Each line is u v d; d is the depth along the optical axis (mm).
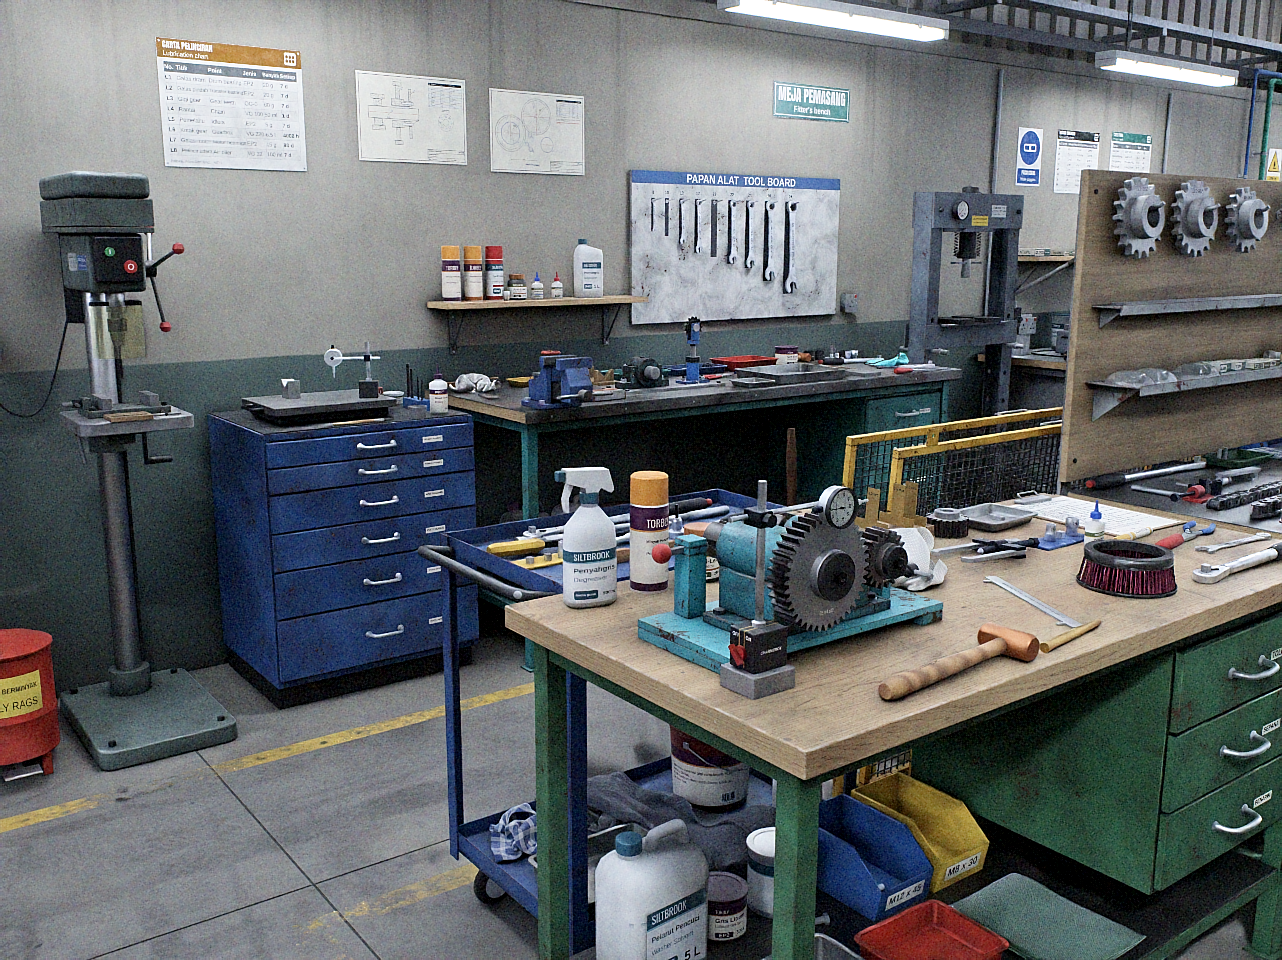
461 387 4226
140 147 3643
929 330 5423
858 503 1616
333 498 3617
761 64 5075
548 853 1975
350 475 3638
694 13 4813
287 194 3940
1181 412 3094
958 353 6196
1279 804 2337
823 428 5047
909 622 1853
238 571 3813
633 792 2797
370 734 3499
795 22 5145
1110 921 2186
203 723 3439
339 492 3626
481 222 4391
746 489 5433
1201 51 7565
